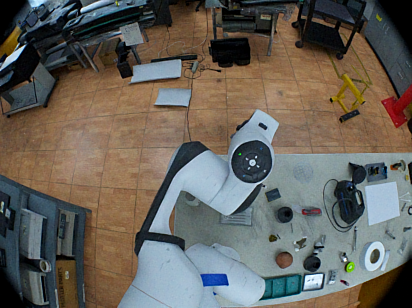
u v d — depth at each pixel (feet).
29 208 4.262
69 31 6.152
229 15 6.020
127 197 5.922
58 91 8.213
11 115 8.422
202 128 6.509
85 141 6.846
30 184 6.473
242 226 2.871
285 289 2.407
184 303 0.775
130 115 7.007
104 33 6.081
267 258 2.647
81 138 6.921
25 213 3.559
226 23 6.175
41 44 6.372
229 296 1.494
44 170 6.625
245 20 6.151
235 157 1.118
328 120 6.181
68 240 4.770
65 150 6.825
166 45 8.266
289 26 8.234
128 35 6.311
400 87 5.724
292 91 6.729
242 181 1.129
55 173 6.510
